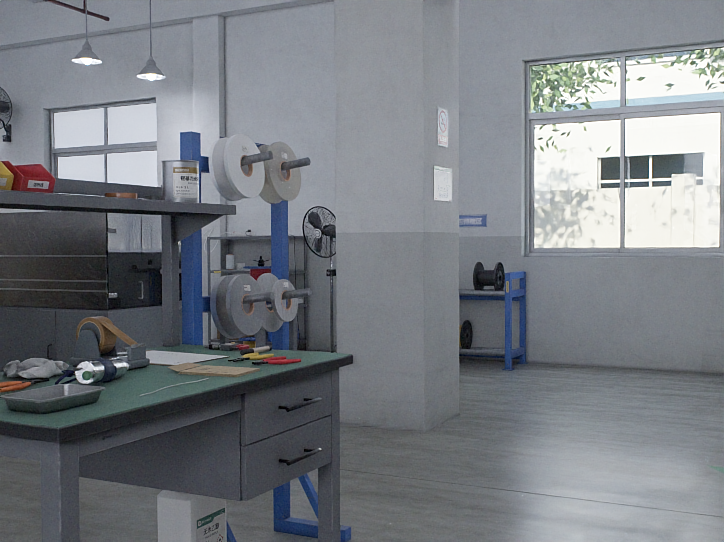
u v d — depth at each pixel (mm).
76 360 2339
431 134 5272
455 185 5645
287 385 2320
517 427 5354
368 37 5305
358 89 5347
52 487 1618
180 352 2626
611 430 5254
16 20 10826
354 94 5360
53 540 1621
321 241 8539
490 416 5700
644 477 4194
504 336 8338
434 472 4307
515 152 8233
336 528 2574
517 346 8284
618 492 3944
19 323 6534
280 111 9373
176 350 2701
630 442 4934
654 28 7641
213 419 2189
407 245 5234
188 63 9896
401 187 5239
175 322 2814
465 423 5481
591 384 6975
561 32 8004
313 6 9151
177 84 9974
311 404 2435
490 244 8371
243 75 9569
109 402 1808
